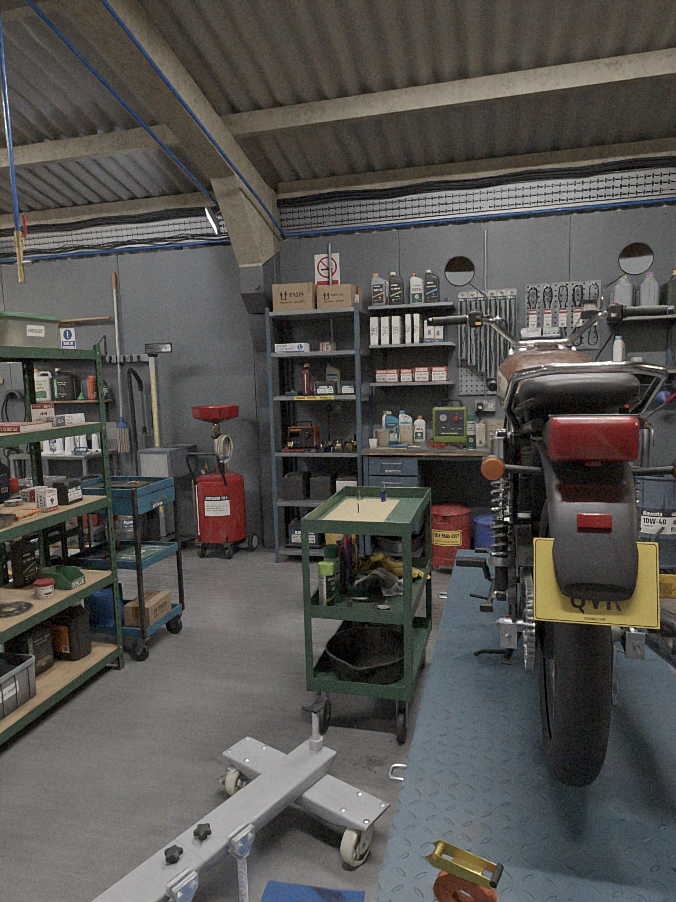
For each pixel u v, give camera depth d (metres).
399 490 2.943
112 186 5.021
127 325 5.345
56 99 3.964
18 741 2.482
